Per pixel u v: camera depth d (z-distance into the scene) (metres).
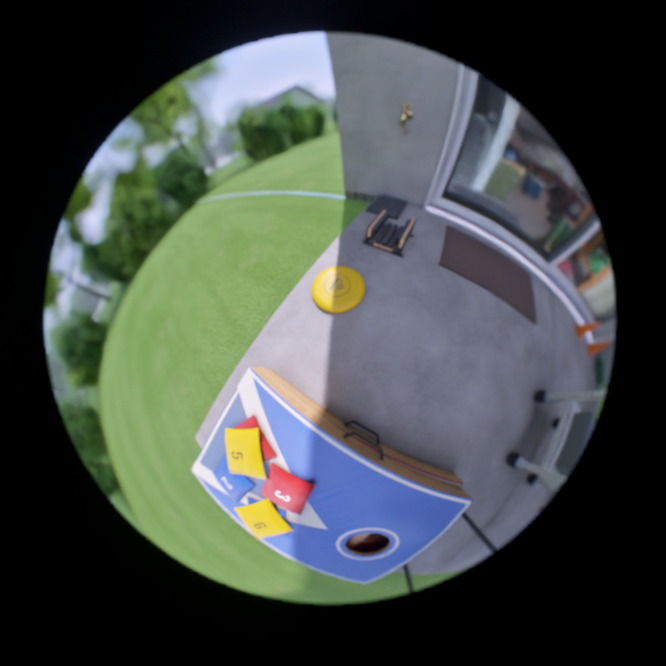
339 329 0.560
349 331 0.551
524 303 0.431
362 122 0.458
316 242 0.875
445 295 0.538
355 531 0.177
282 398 0.356
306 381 0.506
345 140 0.610
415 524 0.157
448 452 0.325
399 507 0.196
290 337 0.581
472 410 0.360
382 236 0.662
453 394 0.400
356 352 0.517
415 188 0.695
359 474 0.256
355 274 0.611
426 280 0.579
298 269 0.809
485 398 0.362
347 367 0.503
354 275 0.608
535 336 0.369
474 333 0.458
